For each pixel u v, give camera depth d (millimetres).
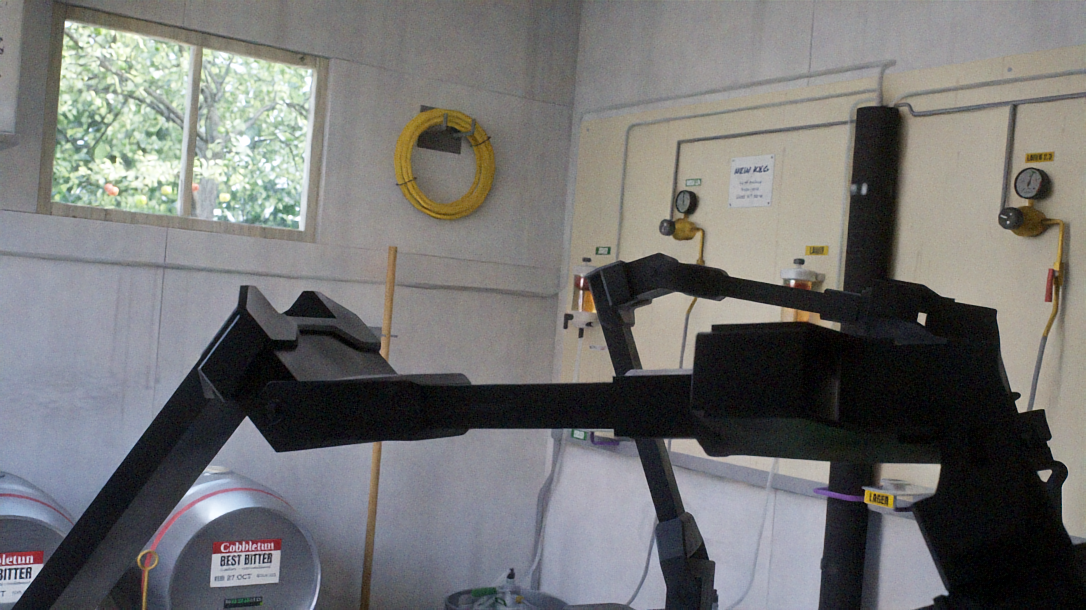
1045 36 2255
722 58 2997
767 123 2820
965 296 2338
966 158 2357
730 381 446
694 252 3004
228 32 2889
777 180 2781
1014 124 2273
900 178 2487
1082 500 2111
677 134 3088
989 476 409
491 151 3288
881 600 2483
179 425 601
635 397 486
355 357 599
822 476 2609
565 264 3501
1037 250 2216
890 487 2282
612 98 3365
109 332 2756
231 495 2445
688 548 1100
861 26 2629
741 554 2828
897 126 2476
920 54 2492
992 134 2312
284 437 532
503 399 517
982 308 1047
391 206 3175
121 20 2758
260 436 2987
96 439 2750
